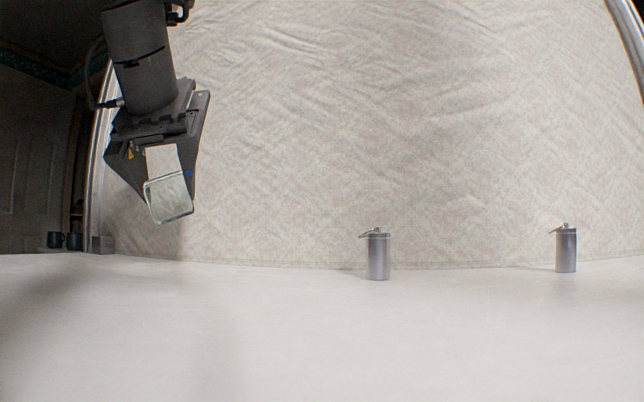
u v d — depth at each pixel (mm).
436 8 368
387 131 375
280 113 409
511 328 121
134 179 248
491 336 115
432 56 366
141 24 161
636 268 199
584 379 60
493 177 342
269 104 414
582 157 312
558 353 83
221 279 283
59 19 1156
